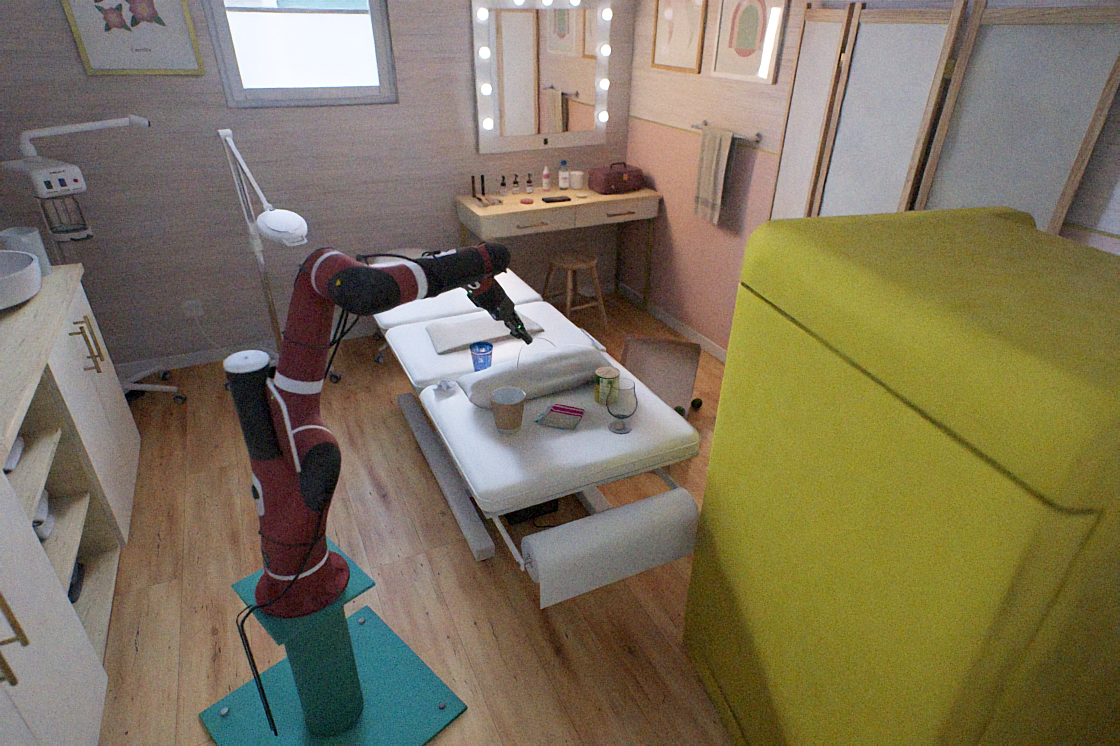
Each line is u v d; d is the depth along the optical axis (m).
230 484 2.705
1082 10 1.803
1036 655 0.950
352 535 2.448
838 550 1.227
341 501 2.614
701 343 3.801
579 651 2.015
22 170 2.561
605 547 1.775
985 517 0.908
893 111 2.236
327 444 1.470
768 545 1.469
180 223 3.266
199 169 3.198
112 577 2.116
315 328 1.511
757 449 1.471
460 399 2.094
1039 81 1.914
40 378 1.908
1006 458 0.867
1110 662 1.048
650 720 1.826
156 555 2.361
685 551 1.933
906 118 2.199
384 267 1.435
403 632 2.072
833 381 1.188
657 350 3.174
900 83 2.194
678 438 1.923
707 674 1.874
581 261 3.762
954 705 1.002
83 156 2.996
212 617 2.125
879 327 1.065
